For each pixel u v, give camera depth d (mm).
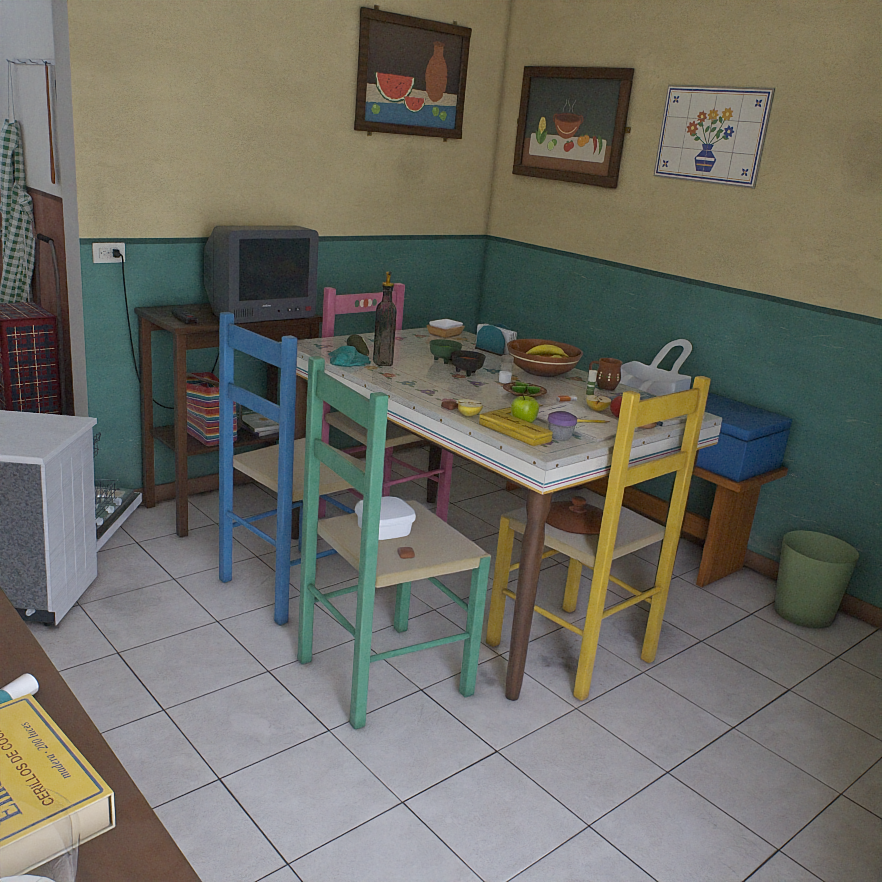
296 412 3126
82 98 2873
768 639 2927
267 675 2495
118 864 449
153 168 3095
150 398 3303
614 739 2364
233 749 2195
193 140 3158
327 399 2231
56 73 2923
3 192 3778
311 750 2217
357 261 3795
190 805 2007
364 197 3715
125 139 3002
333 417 3306
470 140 3996
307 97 3398
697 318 3431
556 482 2222
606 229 3698
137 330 3243
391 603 2929
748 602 3157
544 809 2095
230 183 3302
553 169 3837
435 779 2158
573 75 3670
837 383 3049
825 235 3000
